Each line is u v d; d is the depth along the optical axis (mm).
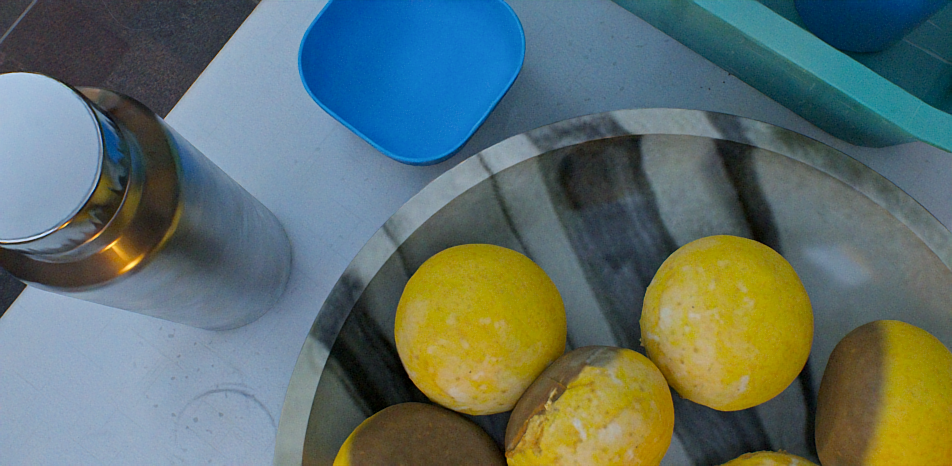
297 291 529
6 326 527
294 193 538
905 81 543
